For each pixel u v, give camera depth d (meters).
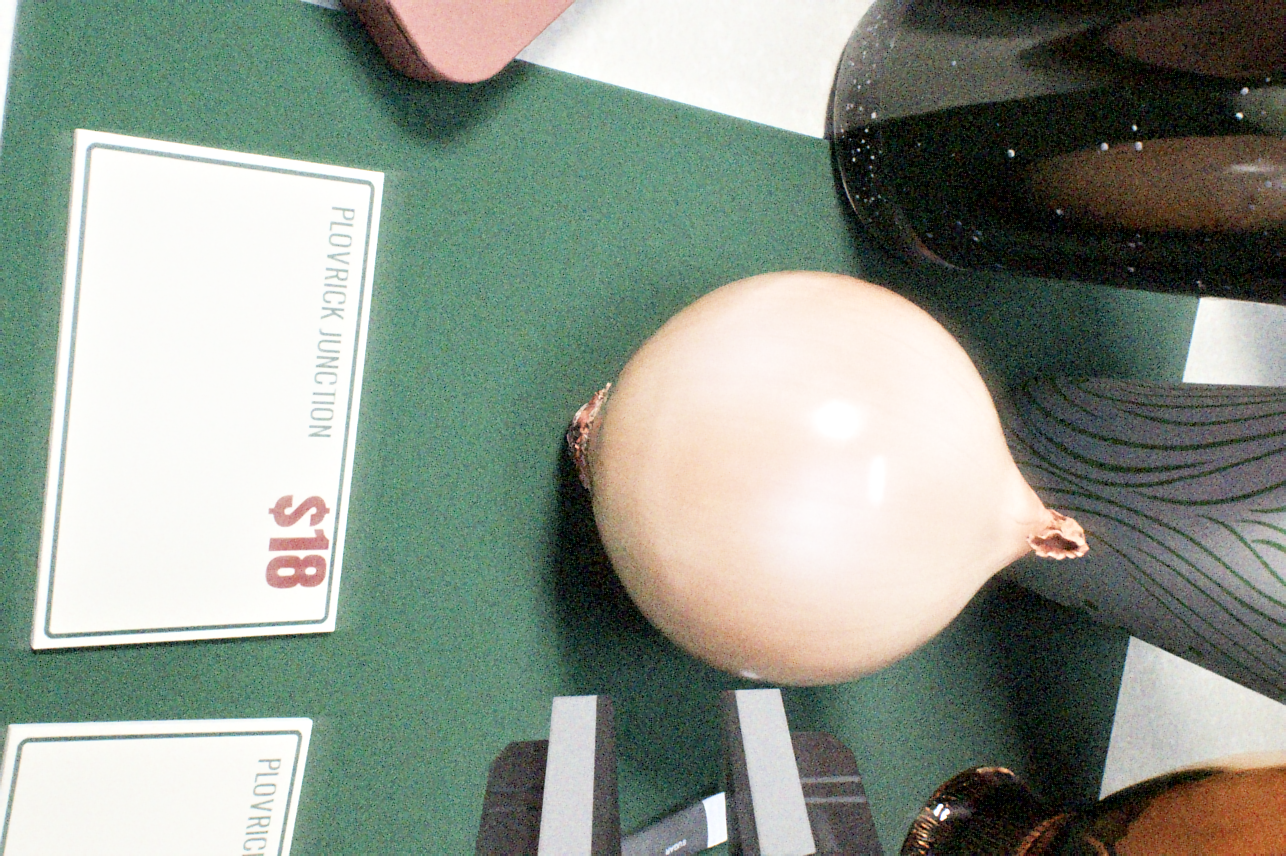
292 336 0.271
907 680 0.382
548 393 0.307
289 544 0.277
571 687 0.322
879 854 0.149
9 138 0.241
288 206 0.266
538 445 0.307
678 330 0.281
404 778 0.303
